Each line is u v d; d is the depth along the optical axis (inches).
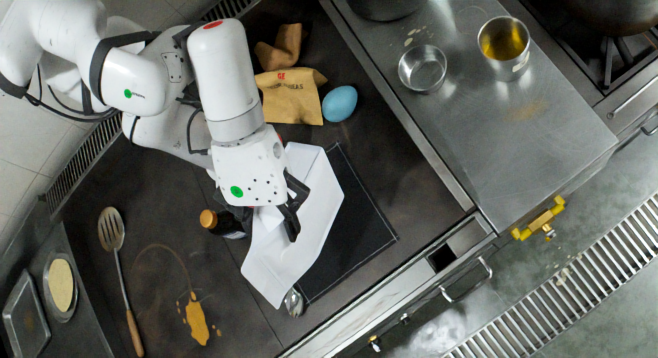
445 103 35.66
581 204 67.61
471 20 37.35
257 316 31.82
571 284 68.53
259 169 21.51
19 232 28.95
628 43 67.16
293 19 38.01
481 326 68.14
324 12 38.04
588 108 35.33
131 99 15.81
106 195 34.39
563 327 63.49
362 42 37.16
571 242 66.33
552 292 68.30
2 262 28.07
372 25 37.52
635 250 69.52
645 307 63.79
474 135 35.00
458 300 37.22
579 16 52.90
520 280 65.18
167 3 31.32
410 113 35.55
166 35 17.76
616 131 52.98
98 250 33.01
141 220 33.76
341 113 33.78
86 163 31.02
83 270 30.79
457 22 37.34
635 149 69.40
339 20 34.84
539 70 36.15
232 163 21.09
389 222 33.50
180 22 33.99
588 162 34.34
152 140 24.22
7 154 24.55
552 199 36.32
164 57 16.60
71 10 14.77
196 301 32.03
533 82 35.92
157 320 31.51
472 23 37.28
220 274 32.62
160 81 16.19
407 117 33.35
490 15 37.43
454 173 34.35
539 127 35.05
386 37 37.19
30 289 31.64
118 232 33.47
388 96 33.64
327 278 32.53
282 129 35.49
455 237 34.78
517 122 35.18
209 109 19.00
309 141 35.18
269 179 21.93
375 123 35.40
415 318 64.04
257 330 31.54
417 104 35.69
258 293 32.27
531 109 35.40
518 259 65.90
